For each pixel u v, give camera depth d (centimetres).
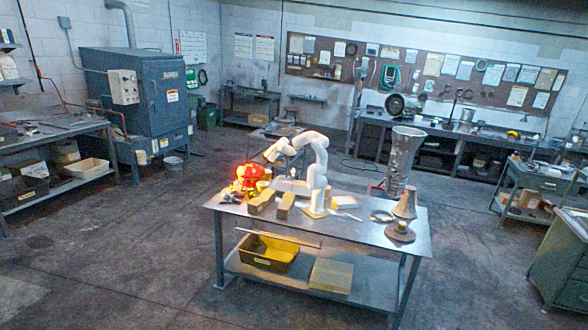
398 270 318.0
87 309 257.7
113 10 462.0
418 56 661.5
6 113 355.4
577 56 606.8
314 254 324.1
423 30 642.5
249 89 771.0
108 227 358.1
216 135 704.8
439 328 286.7
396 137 414.4
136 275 297.9
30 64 374.2
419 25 640.4
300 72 726.3
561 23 590.8
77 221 360.8
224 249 349.1
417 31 645.5
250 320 268.3
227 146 649.4
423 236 254.5
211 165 551.8
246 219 409.7
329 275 287.1
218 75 762.1
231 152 621.3
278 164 453.2
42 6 373.3
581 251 287.0
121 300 270.0
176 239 354.2
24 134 334.1
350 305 298.1
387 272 312.9
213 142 660.5
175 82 478.0
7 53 339.1
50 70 396.5
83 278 286.4
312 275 284.2
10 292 262.9
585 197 434.8
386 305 272.5
